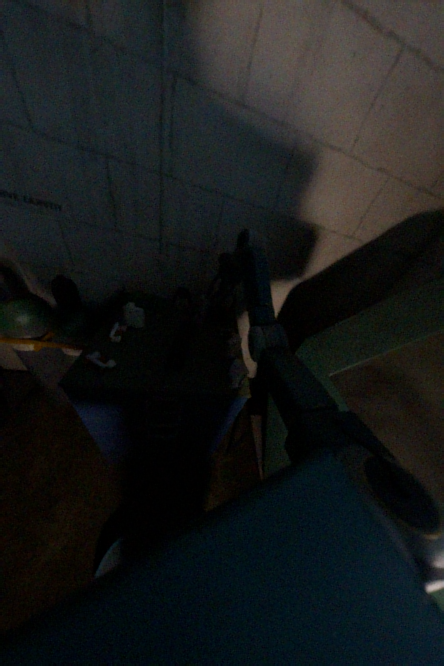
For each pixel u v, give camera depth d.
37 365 0.978
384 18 0.502
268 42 0.512
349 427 0.237
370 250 0.941
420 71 0.569
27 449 1.064
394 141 0.671
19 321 0.809
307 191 0.750
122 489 1.040
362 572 0.093
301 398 0.276
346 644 0.075
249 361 1.474
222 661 0.066
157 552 0.081
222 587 0.078
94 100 0.553
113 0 0.454
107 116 0.575
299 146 0.659
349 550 0.098
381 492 0.161
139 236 0.808
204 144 0.635
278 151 0.663
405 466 0.657
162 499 1.052
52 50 0.492
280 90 0.570
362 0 0.482
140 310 0.723
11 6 0.448
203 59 0.521
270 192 0.742
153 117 0.585
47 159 0.627
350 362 0.468
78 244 0.808
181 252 0.868
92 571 0.816
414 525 0.143
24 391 1.177
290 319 1.210
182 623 0.070
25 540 0.832
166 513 0.840
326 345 0.537
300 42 0.516
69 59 0.503
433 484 0.632
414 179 0.754
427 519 0.148
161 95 0.547
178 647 0.066
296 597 0.081
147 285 0.964
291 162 0.686
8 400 1.117
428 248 0.950
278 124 0.618
